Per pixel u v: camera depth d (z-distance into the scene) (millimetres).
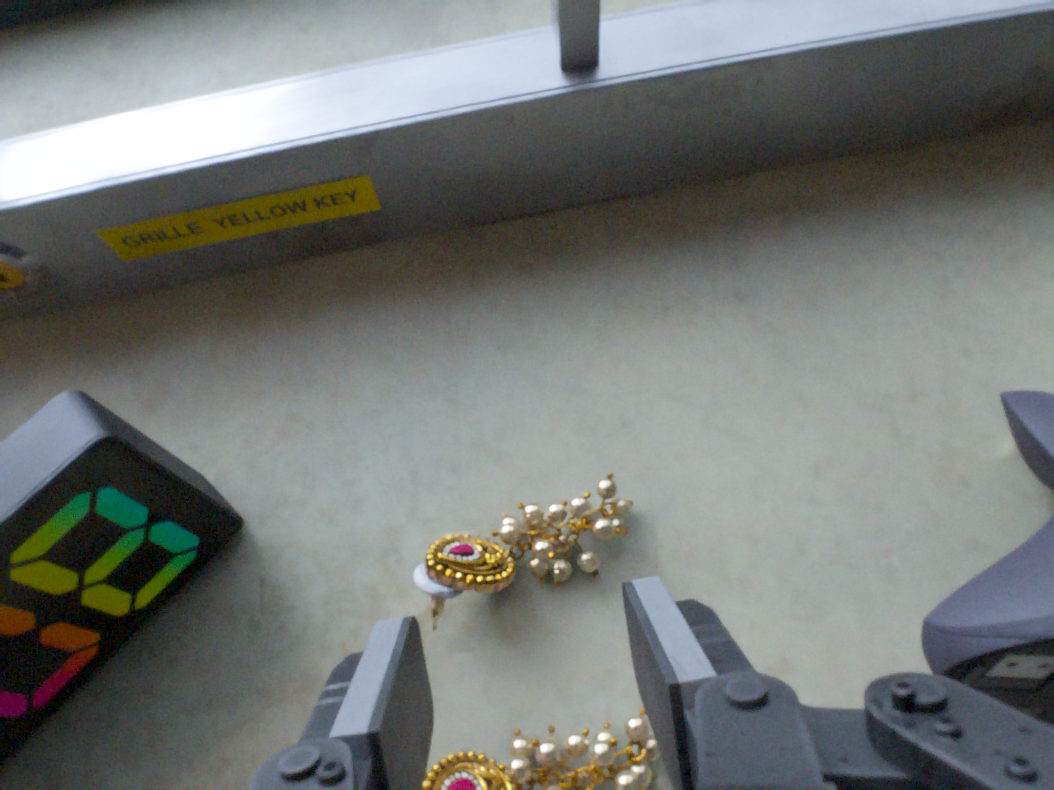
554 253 234
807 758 68
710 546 185
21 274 220
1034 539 144
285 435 212
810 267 222
